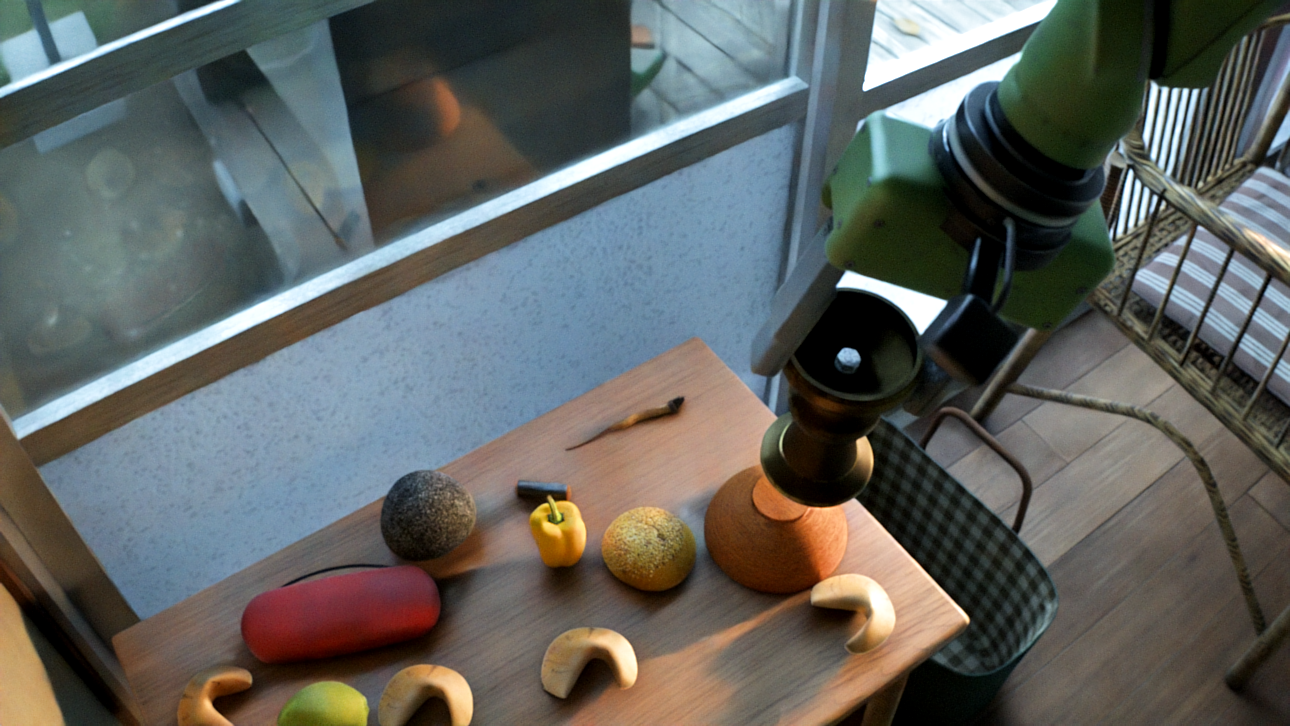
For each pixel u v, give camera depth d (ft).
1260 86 5.613
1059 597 4.891
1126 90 1.177
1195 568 4.980
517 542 3.074
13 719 2.166
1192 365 4.220
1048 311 1.490
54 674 2.791
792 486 1.967
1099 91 1.187
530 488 3.134
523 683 2.799
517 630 2.898
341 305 3.109
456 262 3.274
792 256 4.304
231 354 2.975
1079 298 1.466
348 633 2.760
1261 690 4.557
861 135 1.421
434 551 2.934
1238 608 4.834
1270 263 3.504
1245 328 3.780
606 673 2.822
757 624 2.919
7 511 2.809
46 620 2.888
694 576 3.012
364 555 3.035
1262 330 4.168
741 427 3.343
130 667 2.781
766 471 1.992
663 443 3.301
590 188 3.407
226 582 2.964
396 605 2.802
